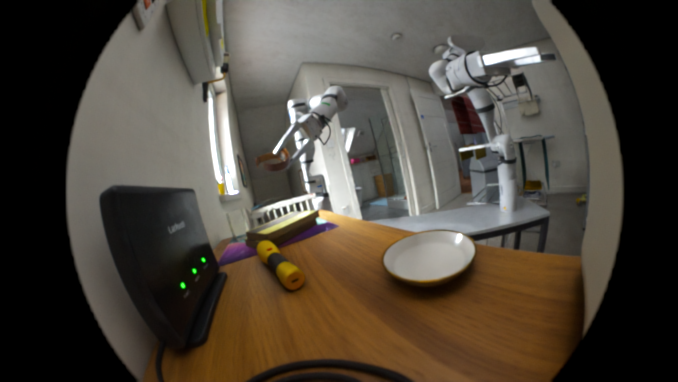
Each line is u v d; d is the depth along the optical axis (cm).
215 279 19.7
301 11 89.0
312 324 11.7
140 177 13.0
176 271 10.6
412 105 252.5
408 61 203.2
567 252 44.7
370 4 91.3
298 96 208.0
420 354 6.7
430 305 10.7
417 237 20.0
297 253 28.2
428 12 96.0
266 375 6.0
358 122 395.7
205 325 9.7
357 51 169.6
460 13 85.2
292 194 412.0
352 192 197.3
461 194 295.1
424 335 8.1
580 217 52.5
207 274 17.4
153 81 13.3
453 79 29.1
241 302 15.3
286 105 274.4
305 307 14.2
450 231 17.8
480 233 51.0
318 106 51.6
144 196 8.3
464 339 6.3
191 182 35.2
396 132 239.1
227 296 16.5
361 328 10.5
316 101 66.0
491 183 142.9
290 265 18.5
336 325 11.3
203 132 51.6
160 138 19.6
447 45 153.1
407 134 242.8
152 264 7.2
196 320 10.1
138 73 7.9
